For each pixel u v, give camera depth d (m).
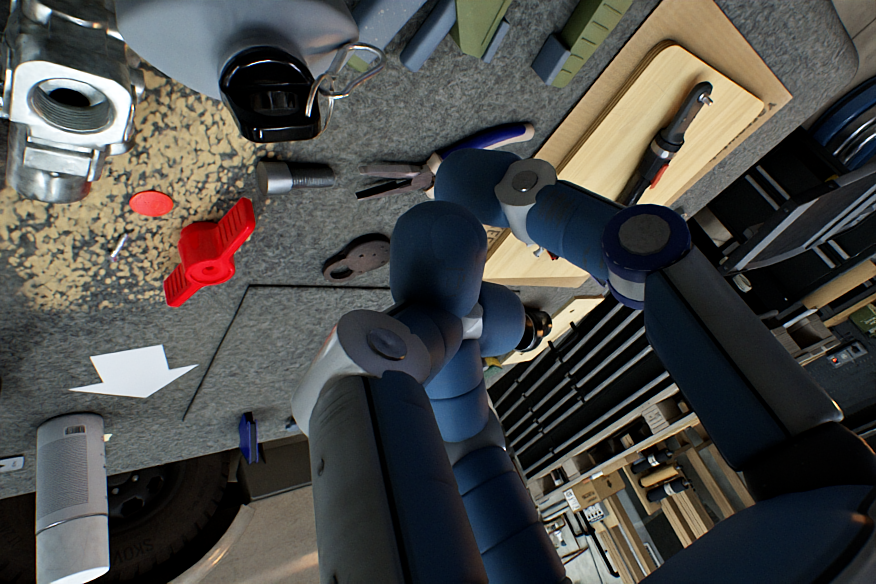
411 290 0.096
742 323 0.082
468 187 0.121
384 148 0.470
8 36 0.231
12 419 0.572
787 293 2.378
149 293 0.496
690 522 3.283
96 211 0.393
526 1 0.403
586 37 0.429
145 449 0.785
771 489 0.071
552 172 0.114
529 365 3.003
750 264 1.801
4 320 0.446
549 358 2.813
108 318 0.501
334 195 0.494
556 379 2.786
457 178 0.122
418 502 0.056
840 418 0.073
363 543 0.052
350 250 0.563
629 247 0.095
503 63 0.447
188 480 1.830
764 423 0.072
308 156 0.439
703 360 0.081
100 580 1.526
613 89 0.536
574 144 0.588
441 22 0.360
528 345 0.981
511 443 3.276
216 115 0.370
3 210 0.361
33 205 0.367
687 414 2.175
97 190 0.379
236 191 0.437
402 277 0.095
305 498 2.020
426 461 0.061
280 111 0.200
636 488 3.378
